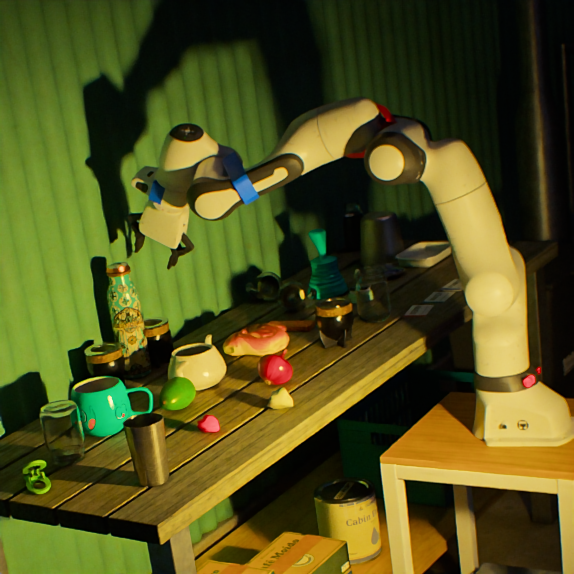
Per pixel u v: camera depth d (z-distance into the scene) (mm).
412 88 4326
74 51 3088
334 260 3571
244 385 3069
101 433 2880
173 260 3150
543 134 4256
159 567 2570
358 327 3316
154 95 3327
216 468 2654
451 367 4689
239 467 2643
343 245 4089
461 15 4533
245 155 3633
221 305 3644
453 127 4559
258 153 3687
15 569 3123
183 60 3408
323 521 3390
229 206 2887
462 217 2761
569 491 2736
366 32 4044
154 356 3263
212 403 2992
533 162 4296
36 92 3018
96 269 3234
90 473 2734
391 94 4219
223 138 3553
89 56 3122
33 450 2914
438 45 4407
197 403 3007
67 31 3050
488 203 2764
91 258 3217
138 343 3196
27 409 3103
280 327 3378
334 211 4041
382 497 3724
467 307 3340
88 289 3202
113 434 2922
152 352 3264
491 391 2889
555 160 4294
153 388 3146
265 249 3776
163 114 3351
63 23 3039
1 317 2986
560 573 3188
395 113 4244
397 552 3022
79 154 3139
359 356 3120
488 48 4699
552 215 4350
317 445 4075
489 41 4693
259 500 3844
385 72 4187
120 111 3227
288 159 2810
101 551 3346
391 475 2949
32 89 2990
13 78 2953
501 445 2893
